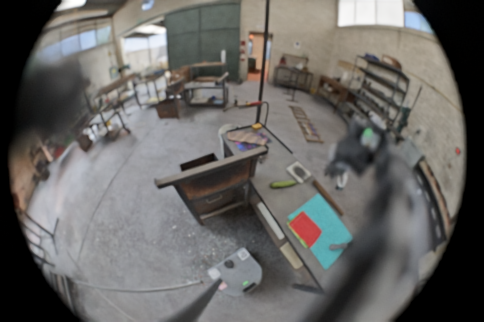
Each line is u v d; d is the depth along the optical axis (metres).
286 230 0.616
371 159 0.180
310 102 3.563
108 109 3.024
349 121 2.627
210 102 2.794
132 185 1.318
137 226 0.966
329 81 3.152
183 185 0.656
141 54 6.236
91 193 1.079
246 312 0.499
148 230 0.965
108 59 3.334
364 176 1.474
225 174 0.754
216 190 0.824
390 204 0.055
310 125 2.388
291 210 0.705
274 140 1.193
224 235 1.031
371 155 0.189
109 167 1.479
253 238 1.014
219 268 0.700
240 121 2.436
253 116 2.600
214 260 0.855
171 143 1.934
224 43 3.808
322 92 4.644
